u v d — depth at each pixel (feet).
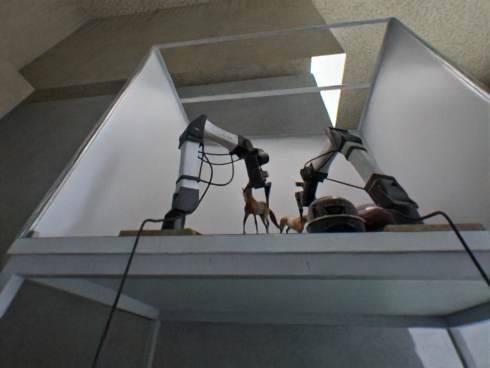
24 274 1.708
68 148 8.035
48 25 14.942
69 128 8.900
